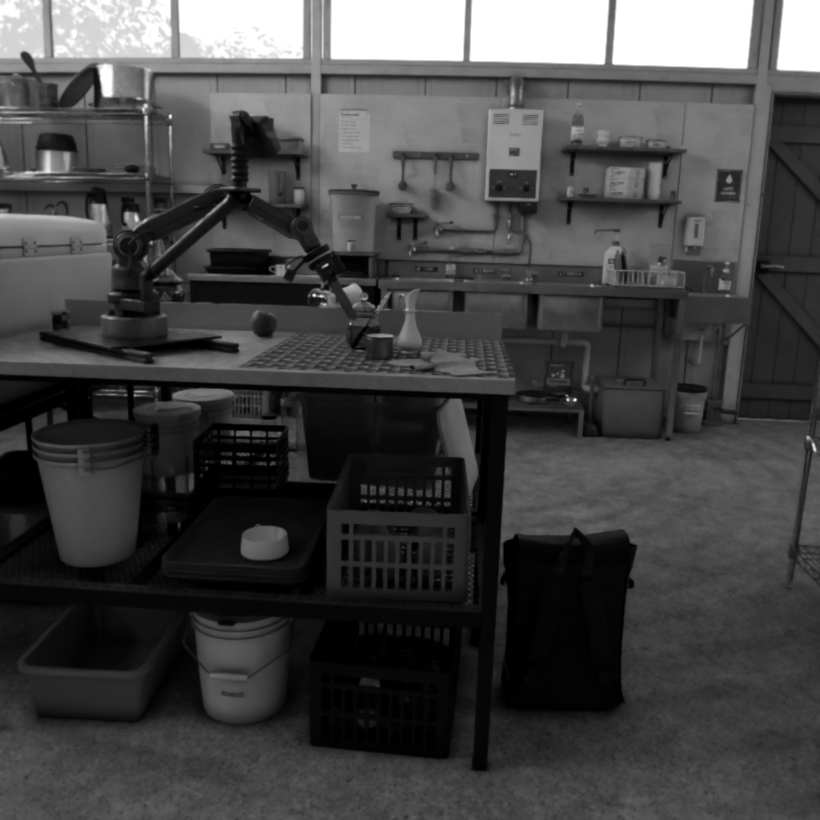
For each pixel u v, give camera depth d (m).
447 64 4.742
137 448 1.782
